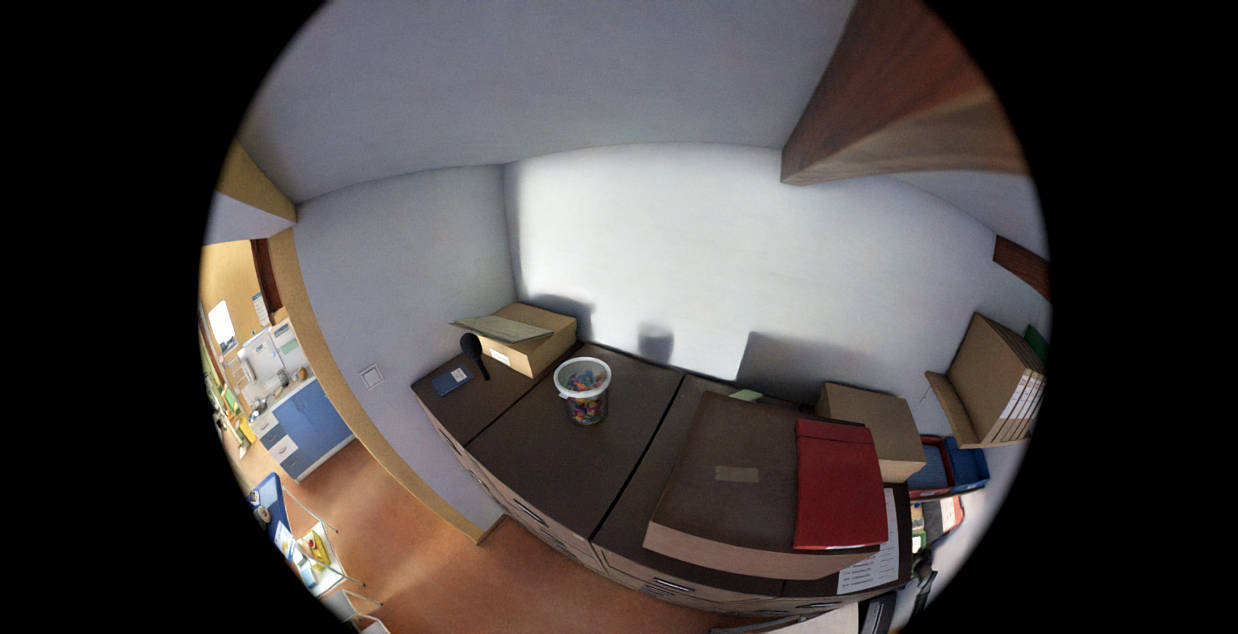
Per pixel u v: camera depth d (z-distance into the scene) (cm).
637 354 97.9
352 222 45.8
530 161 86.0
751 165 55.5
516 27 10.0
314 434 93.1
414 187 62.6
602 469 54.2
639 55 16.5
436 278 79.7
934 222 32.4
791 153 35.1
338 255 43.6
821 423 36.0
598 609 74.5
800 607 20.8
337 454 114.1
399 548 73.2
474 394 73.7
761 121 32.1
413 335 73.8
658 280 81.6
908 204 36.2
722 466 33.3
